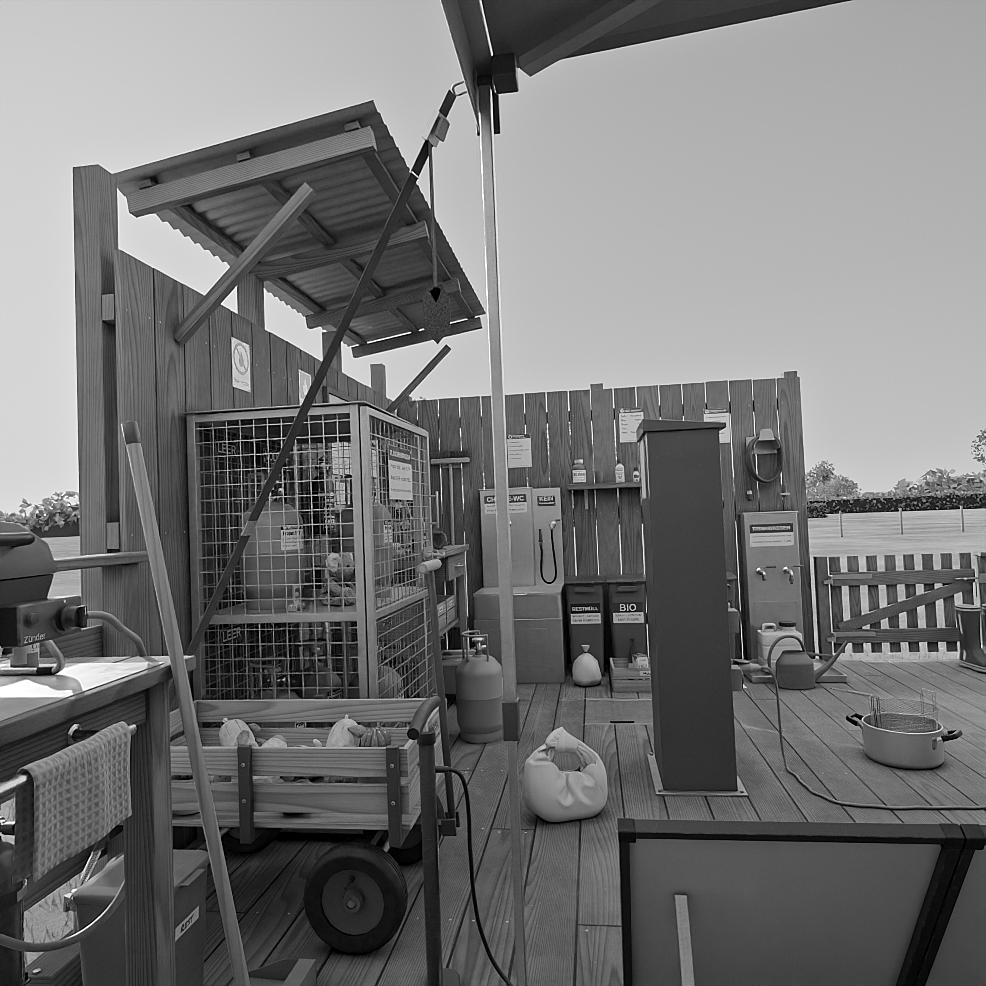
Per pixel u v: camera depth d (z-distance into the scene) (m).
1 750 0.964
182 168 2.490
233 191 2.669
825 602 4.746
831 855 1.205
